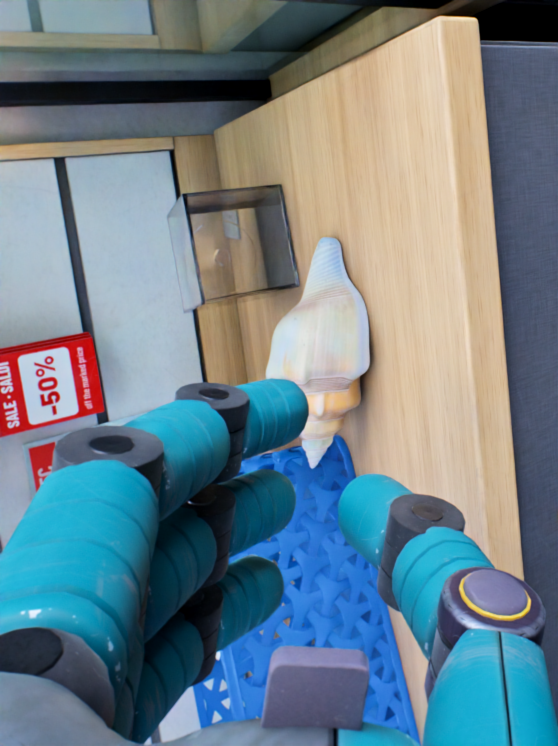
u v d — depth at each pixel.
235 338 0.701
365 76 0.380
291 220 0.520
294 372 0.401
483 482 0.341
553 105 0.366
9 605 0.120
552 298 0.374
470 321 0.331
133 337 0.647
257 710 0.408
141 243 0.646
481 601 0.204
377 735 0.096
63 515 0.148
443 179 0.327
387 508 0.265
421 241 0.354
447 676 0.182
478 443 0.338
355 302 0.422
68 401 0.571
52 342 0.577
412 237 0.362
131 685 0.167
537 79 0.359
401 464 0.416
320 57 0.572
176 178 0.670
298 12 0.588
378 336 0.417
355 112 0.398
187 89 0.641
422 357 0.372
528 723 0.163
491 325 0.338
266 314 0.613
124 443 0.187
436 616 0.217
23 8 0.574
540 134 0.362
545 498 0.380
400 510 0.258
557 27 0.507
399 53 0.345
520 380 0.364
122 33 0.617
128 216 0.638
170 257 0.661
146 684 0.210
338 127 0.421
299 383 0.405
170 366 0.667
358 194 0.411
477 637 0.191
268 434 0.250
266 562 0.281
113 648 0.125
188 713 0.696
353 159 0.410
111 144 0.624
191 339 0.677
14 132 0.600
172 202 0.660
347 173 0.420
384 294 0.401
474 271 0.330
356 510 0.271
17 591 0.124
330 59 0.556
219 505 0.241
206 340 0.685
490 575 0.217
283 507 0.268
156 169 0.650
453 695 0.174
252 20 0.682
